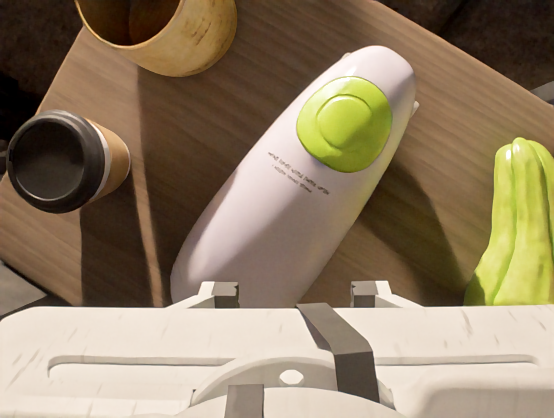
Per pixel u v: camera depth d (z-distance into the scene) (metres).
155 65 0.475
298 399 0.144
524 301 0.472
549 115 0.524
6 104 1.285
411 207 0.541
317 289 0.553
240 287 0.431
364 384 0.185
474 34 1.441
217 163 0.555
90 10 0.451
